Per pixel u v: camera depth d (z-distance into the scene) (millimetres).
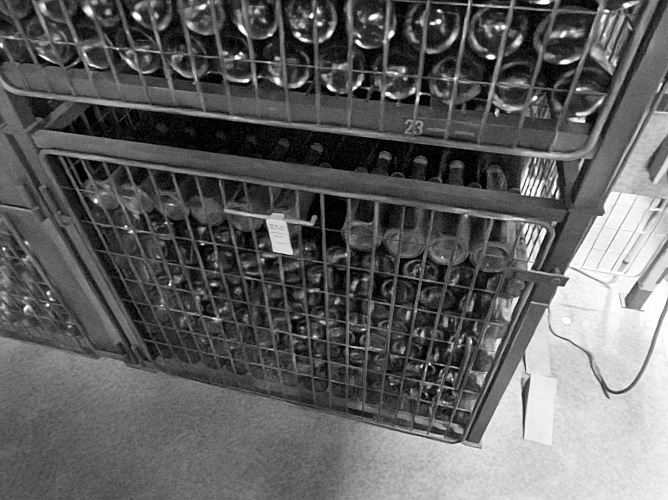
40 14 772
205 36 790
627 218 2186
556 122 733
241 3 730
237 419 1558
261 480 1425
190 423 1552
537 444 1482
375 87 758
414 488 1400
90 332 1602
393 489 1400
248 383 1592
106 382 1660
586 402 1574
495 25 679
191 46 820
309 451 1482
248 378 1526
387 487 1404
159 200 1017
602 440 1486
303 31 730
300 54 754
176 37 789
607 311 1827
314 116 800
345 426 1535
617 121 680
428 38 701
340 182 891
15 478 1443
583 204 789
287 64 731
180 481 1428
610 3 602
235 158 938
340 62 774
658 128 1340
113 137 1494
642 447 1469
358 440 1502
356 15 705
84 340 1725
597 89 691
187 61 831
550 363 1677
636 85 640
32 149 1029
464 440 1487
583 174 763
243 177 913
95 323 1545
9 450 1503
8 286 1573
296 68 794
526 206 826
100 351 1652
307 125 792
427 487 1402
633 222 2166
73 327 1671
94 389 1643
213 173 924
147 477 1438
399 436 1509
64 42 804
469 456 1461
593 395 1591
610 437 1492
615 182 1383
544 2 618
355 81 763
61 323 1664
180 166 964
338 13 697
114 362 1715
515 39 663
